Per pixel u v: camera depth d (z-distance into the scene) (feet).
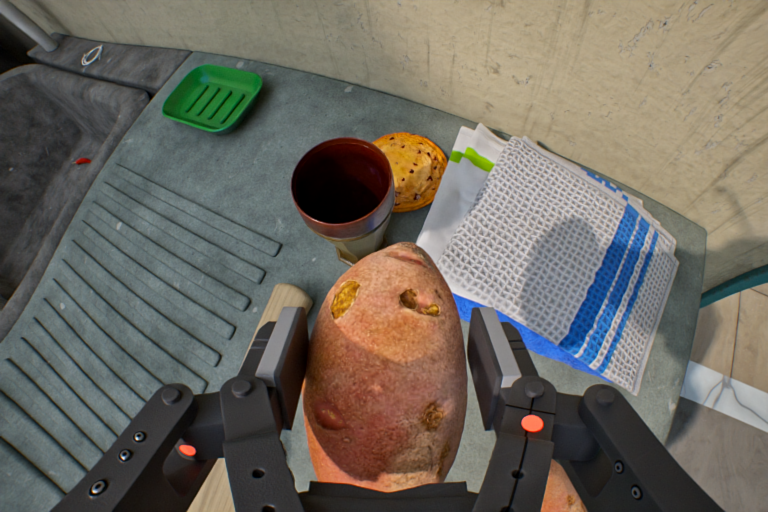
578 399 0.300
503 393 0.316
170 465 0.274
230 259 1.138
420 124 1.294
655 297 0.988
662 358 0.950
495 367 0.330
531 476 0.202
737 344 3.082
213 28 1.379
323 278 1.116
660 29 0.647
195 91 1.423
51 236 1.254
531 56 0.948
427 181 1.176
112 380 1.009
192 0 1.234
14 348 1.077
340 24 1.142
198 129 1.321
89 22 1.656
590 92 0.949
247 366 0.347
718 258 1.178
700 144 0.844
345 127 1.308
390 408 0.365
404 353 0.383
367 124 1.307
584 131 1.092
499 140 1.190
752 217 0.919
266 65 1.464
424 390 0.377
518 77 1.040
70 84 1.650
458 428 0.399
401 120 1.305
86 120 1.985
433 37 1.047
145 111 1.445
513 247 1.010
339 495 0.217
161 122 1.404
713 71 0.652
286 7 1.146
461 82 1.168
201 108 1.365
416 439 0.364
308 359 0.430
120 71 1.605
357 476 0.357
